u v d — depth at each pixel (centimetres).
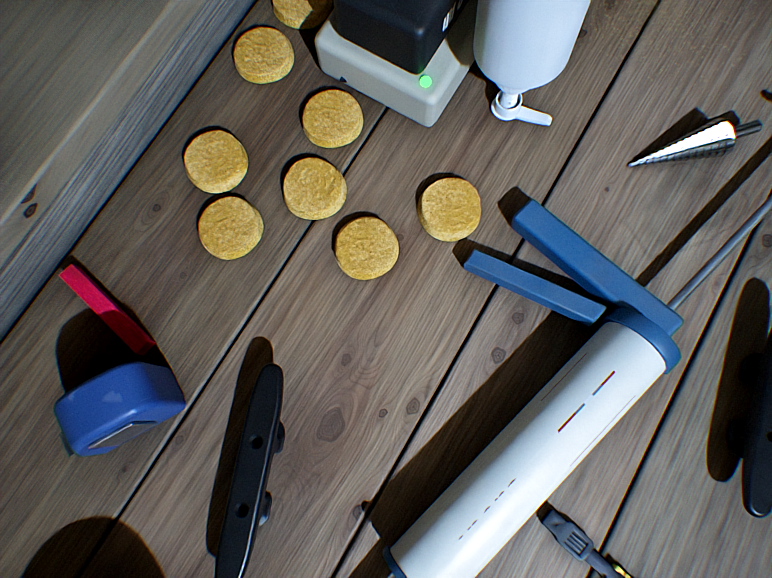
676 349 37.5
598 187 45.3
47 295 43.7
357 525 39.8
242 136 46.6
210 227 43.8
